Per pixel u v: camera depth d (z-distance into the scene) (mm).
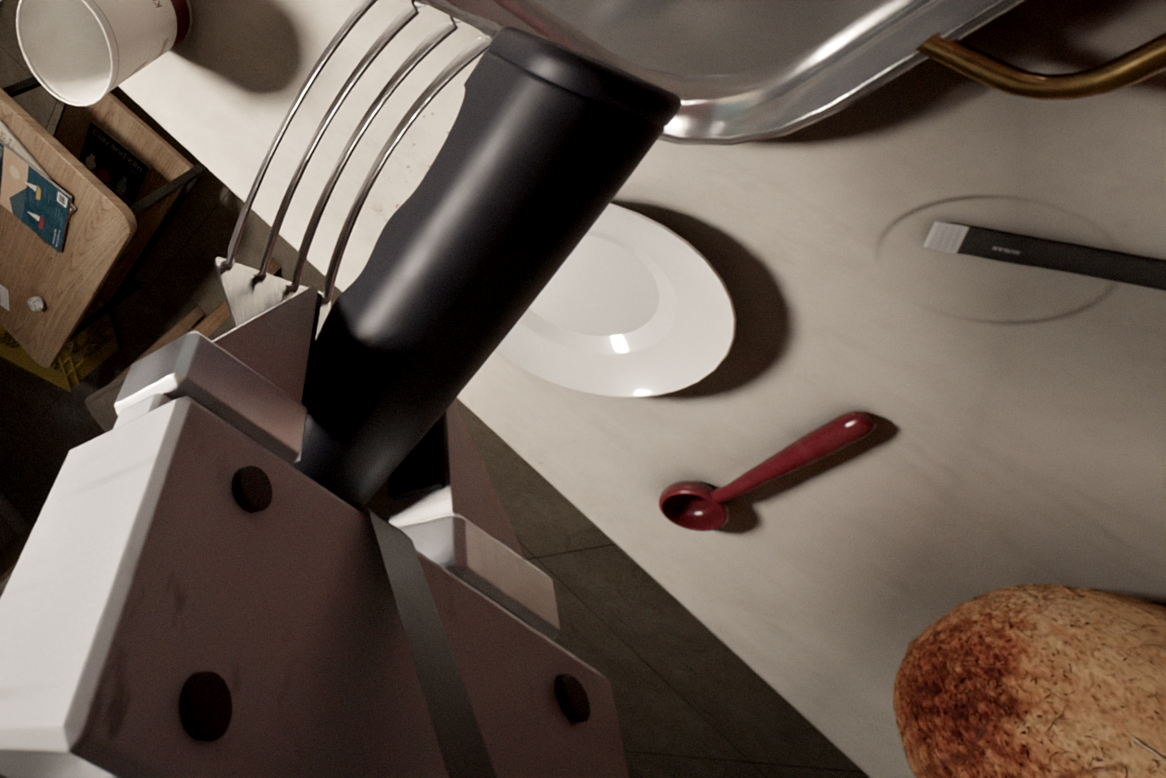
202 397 106
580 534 1551
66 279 1652
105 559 80
